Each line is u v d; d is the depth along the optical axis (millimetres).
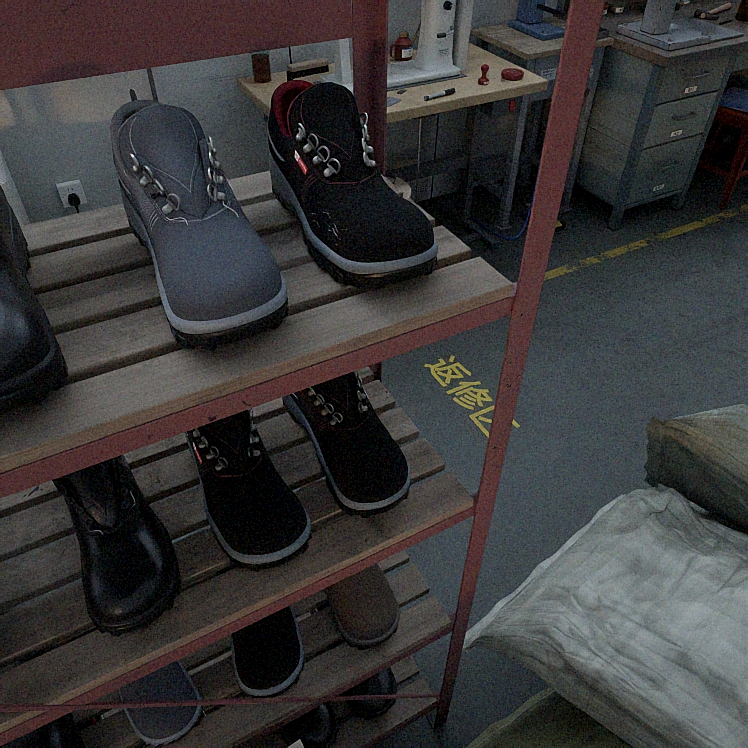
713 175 3578
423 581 1188
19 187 2364
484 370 2382
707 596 1147
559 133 540
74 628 748
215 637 772
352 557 819
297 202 686
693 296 2737
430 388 2309
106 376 537
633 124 2825
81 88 2268
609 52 2813
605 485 2000
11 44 612
